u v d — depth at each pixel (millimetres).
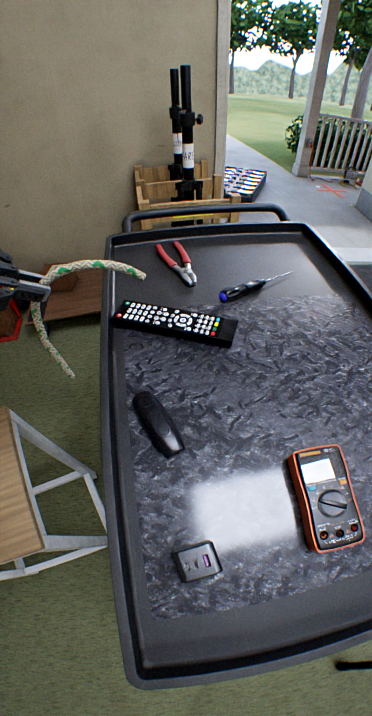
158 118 1053
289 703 613
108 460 324
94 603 865
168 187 1118
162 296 523
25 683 658
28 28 608
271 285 534
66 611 842
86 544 615
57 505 1090
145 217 647
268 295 517
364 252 2085
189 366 428
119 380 422
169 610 248
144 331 471
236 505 314
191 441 362
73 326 1669
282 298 508
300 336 455
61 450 841
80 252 1671
